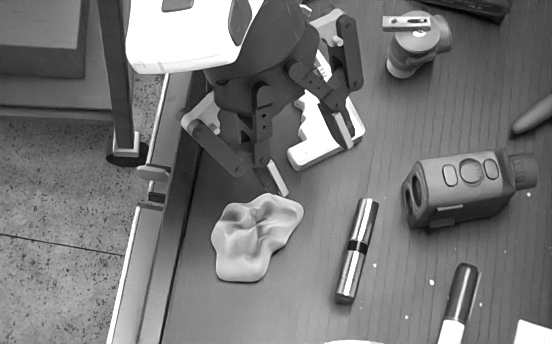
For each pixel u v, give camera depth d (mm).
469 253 879
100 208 1755
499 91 932
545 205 901
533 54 946
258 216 842
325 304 854
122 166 1778
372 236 877
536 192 904
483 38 947
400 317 857
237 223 847
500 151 834
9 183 1755
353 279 829
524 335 854
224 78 682
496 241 886
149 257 923
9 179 1757
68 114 1589
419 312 860
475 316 862
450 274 873
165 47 601
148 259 923
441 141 910
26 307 1690
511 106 928
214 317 843
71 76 1584
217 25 593
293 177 887
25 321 1683
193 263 856
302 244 869
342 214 881
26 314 1686
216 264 849
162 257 846
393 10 948
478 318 863
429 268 872
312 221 877
